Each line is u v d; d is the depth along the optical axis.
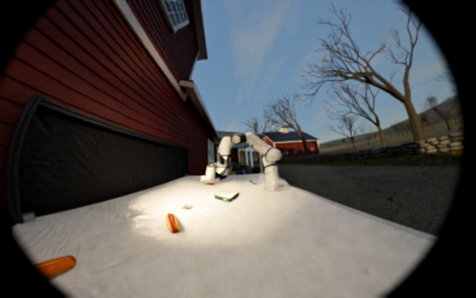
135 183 0.541
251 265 0.090
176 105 1.399
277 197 0.496
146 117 0.791
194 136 2.257
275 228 0.224
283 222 0.248
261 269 0.074
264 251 0.130
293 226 0.208
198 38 1.863
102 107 0.332
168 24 0.560
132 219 0.216
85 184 0.184
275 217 0.294
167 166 1.026
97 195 0.228
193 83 1.353
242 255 0.127
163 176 0.924
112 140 0.404
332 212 0.194
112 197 0.316
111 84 0.350
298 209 0.309
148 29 0.367
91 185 0.215
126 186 0.455
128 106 0.554
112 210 0.216
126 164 0.502
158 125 0.991
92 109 0.263
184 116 1.727
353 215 0.118
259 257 0.112
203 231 0.239
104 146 0.344
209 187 0.844
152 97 0.844
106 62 0.235
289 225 0.220
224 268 0.086
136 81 0.569
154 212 0.320
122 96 0.475
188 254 0.124
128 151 0.536
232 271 0.077
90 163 0.242
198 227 0.262
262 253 0.124
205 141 3.331
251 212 0.369
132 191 0.490
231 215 0.357
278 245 0.142
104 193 0.275
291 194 0.495
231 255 0.129
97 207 0.178
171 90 1.213
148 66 0.649
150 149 0.784
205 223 0.292
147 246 0.115
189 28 1.184
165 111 1.117
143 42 0.414
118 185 0.393
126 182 0.466
